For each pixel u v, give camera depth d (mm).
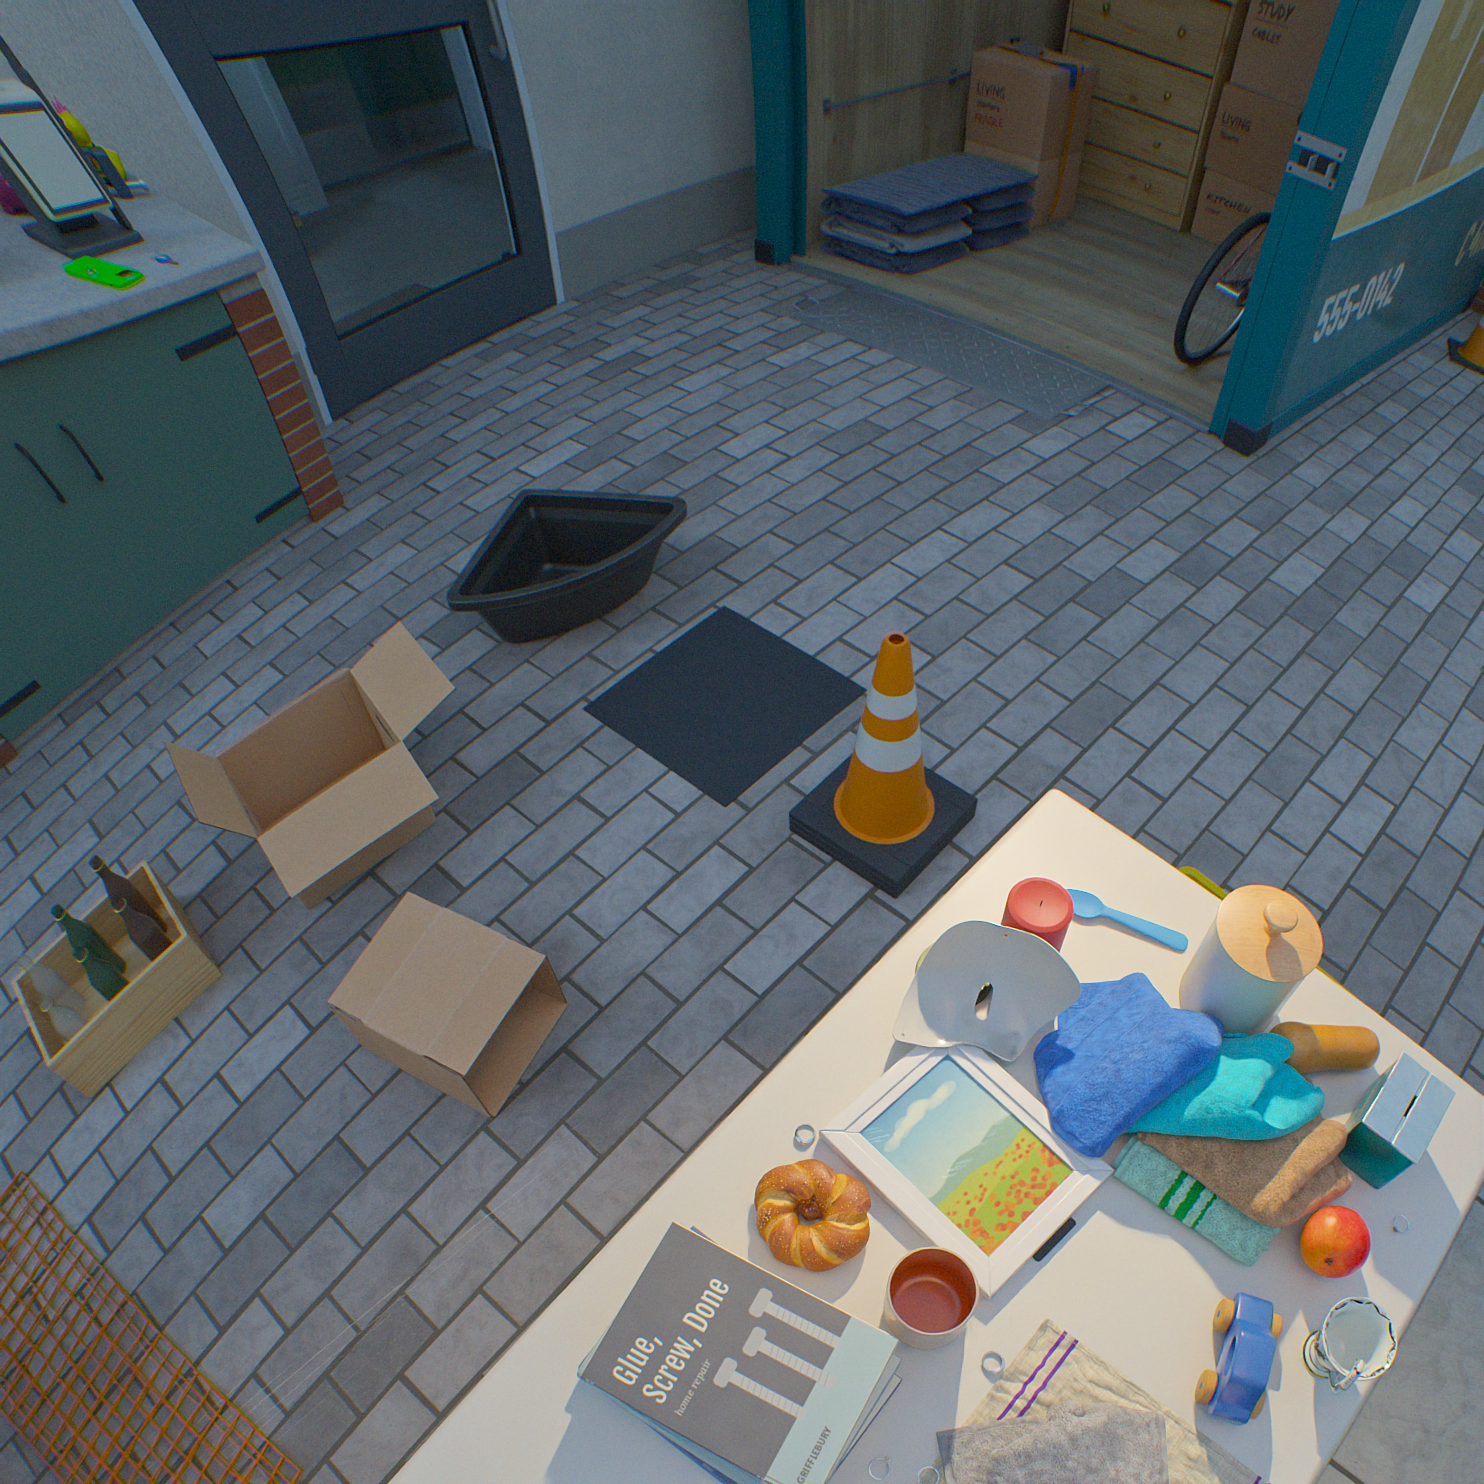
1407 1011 2035
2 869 1942
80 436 1772
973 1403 946
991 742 2230
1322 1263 974
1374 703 2407
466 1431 896
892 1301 978
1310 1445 948
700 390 2793
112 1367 1532
